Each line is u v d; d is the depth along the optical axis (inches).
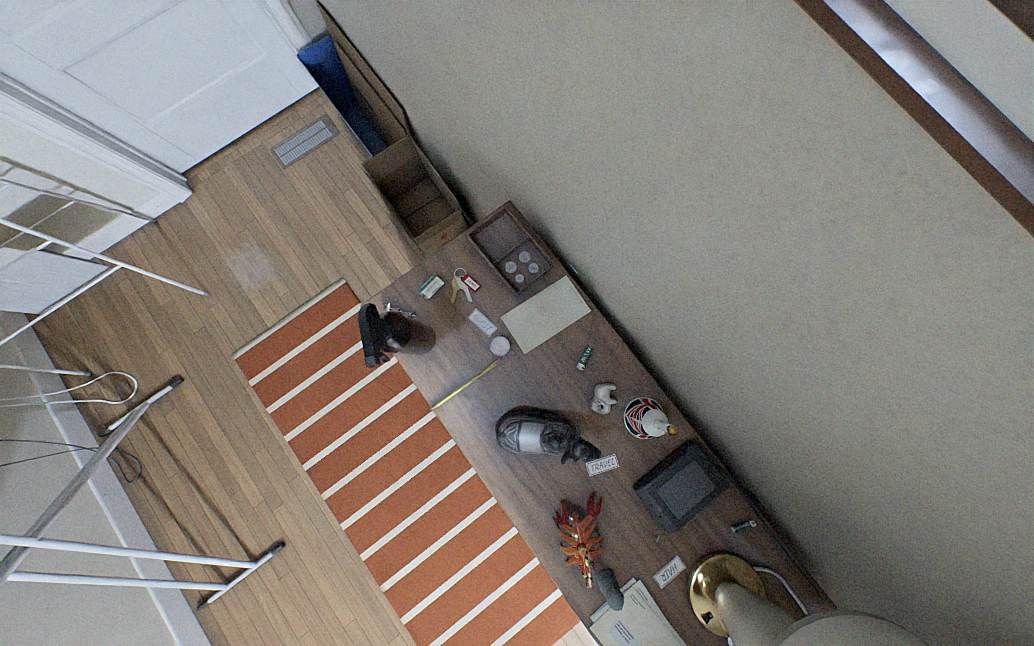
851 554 18.23
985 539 10.38
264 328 56.56
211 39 48.06
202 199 59.73
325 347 55.97
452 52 20.59
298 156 60.83
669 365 23.04
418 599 50.75
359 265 58.10
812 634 13.64
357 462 53.46
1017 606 10.97
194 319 56.75
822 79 6.73
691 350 18.90
